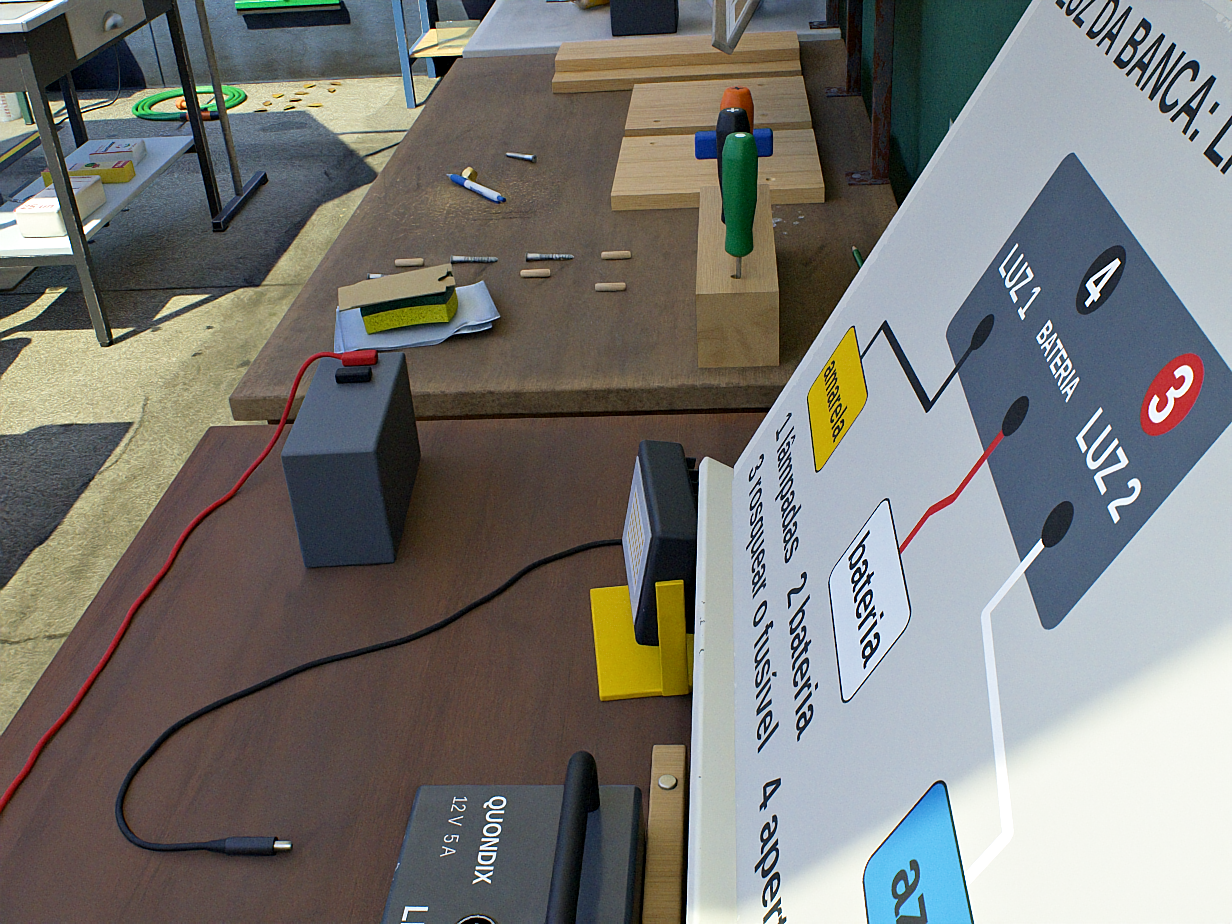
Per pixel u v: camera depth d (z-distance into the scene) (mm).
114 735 811
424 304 1263
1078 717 317
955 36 1277
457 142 1817
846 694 445
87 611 925
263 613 910
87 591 2303
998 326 459
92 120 4960
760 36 2069
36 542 2451
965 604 394
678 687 800
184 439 2757
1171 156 395
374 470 911
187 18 5165
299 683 843
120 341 3207
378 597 917
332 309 1351
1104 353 381
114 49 5245
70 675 865
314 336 1297
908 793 377
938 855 348
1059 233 445
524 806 640
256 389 1206
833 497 538
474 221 1546
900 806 378
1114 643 316
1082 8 514
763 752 491
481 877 604
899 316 558
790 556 556
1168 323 356
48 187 3226
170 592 938
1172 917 259
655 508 774
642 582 778
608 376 1183
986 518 405
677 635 781
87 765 790
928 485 456
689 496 790
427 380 1199
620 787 647
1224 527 296
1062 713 324
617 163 1636
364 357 1011
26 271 3628
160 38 5211
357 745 790
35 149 4677
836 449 560
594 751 772
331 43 5174
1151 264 378
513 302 1337
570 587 912
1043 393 406
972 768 351
